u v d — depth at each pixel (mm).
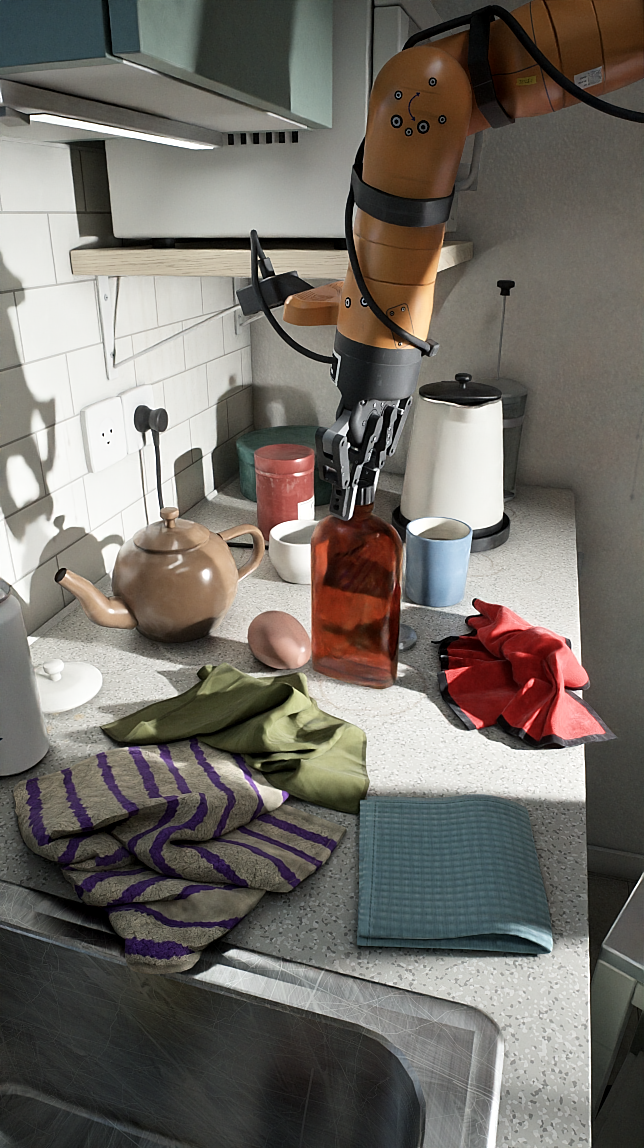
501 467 1062
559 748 670
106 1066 522
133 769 607
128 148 773
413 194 509
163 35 388
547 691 707
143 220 801
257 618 780
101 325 901
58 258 806
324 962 473
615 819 1589
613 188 1108
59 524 872
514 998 450
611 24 442
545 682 712
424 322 579
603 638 1422
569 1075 406
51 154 770
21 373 773
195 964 469
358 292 562
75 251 819
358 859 553
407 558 913
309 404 1391
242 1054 471
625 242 1134
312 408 1393
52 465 845
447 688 743
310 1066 456
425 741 679
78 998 499
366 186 514
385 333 569
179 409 1131
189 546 797
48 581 865
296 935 492
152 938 461
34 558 834
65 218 808
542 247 1171
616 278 1159
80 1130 538
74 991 498
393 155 491
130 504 1025
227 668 759
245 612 902
